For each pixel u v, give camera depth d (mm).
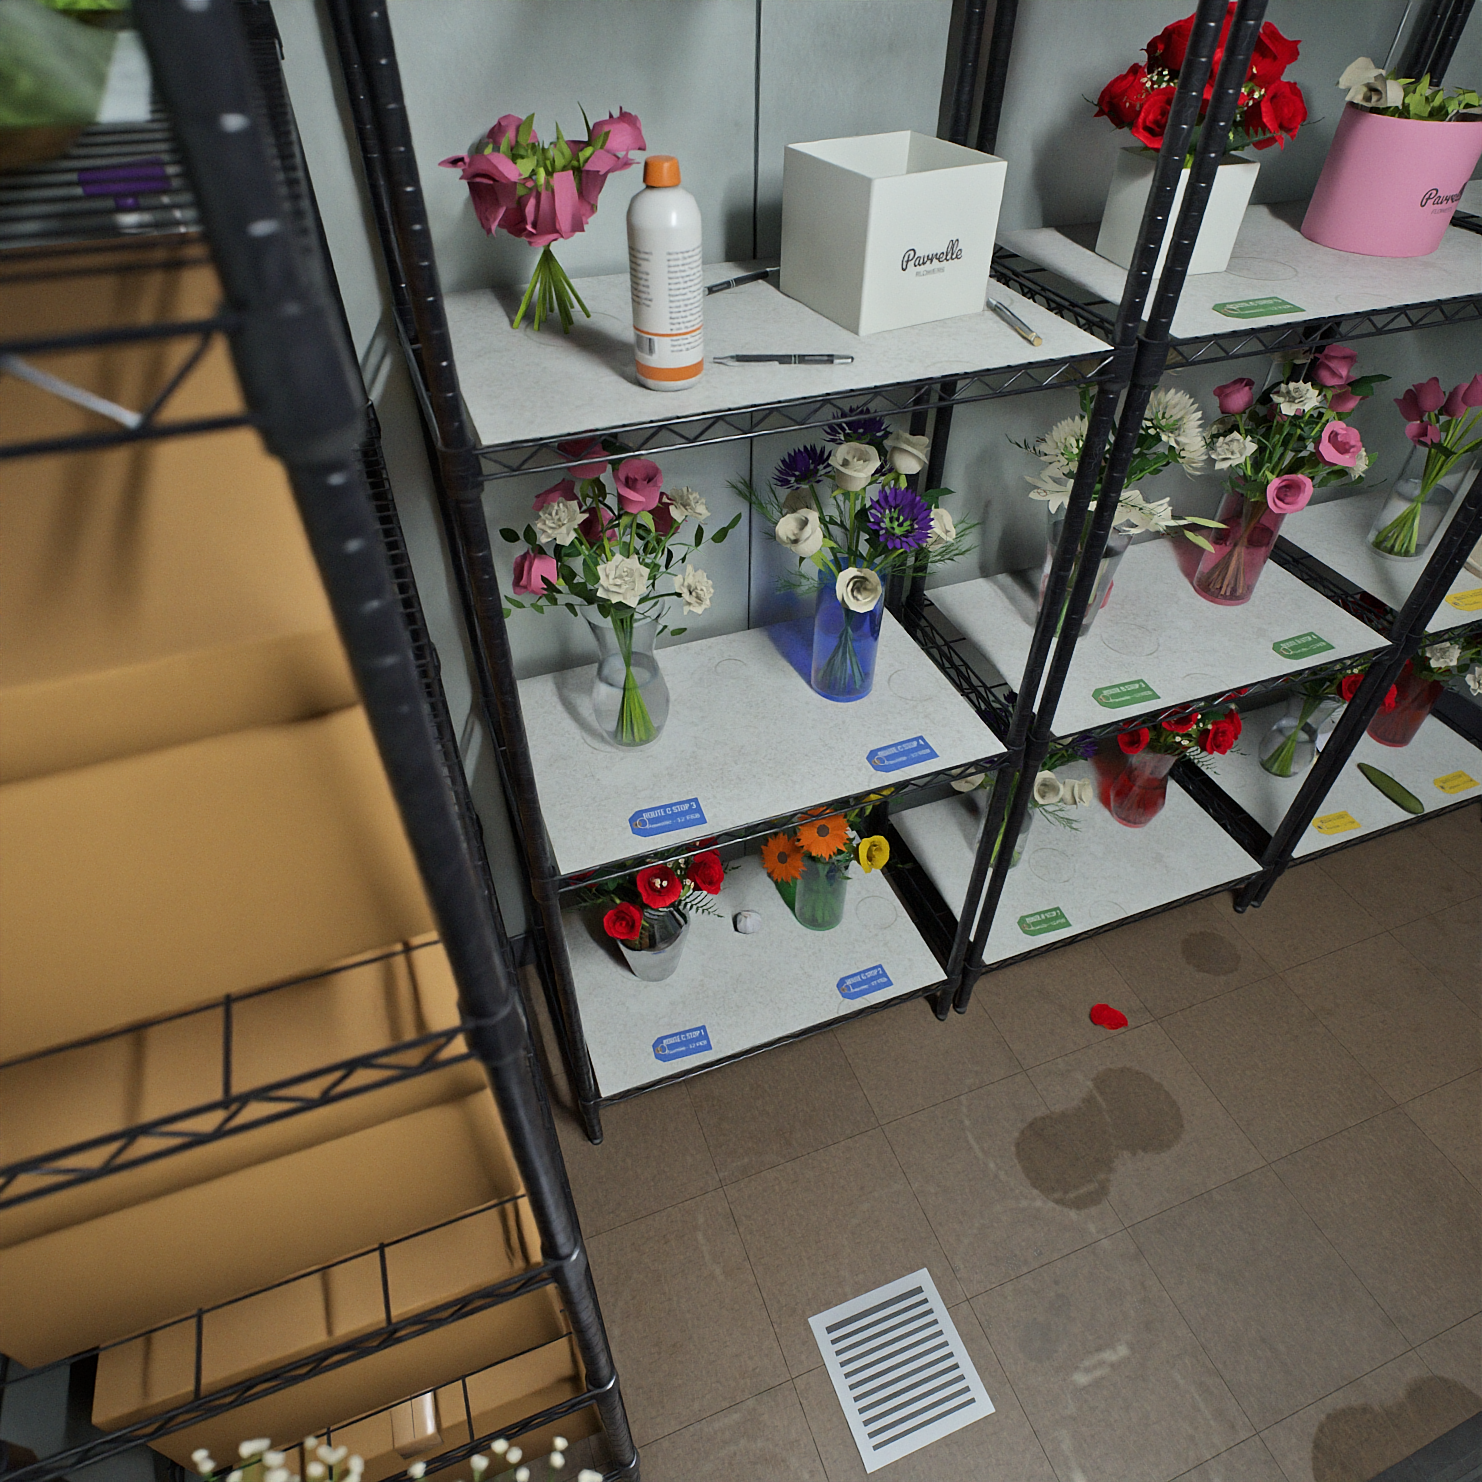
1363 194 1231
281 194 273
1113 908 1918
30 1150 612
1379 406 1866
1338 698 2018
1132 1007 1936
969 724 1447
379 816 508
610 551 1253
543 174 934
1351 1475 1376
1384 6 1345
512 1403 1105
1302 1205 1653
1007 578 1743
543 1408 1153
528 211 936
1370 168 1214
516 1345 1028
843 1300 1538
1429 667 2127
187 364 283
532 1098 621
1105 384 1050
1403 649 1643
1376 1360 1482
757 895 1935
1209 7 830
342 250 1080
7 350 264
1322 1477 1374
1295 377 1675
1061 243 1292
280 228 274
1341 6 1322
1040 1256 1589
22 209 959
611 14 1032
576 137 1092
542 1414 1004
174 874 482
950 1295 1545
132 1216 646
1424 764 2233
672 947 1687
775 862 1673
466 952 497
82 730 410
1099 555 1213
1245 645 1599
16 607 431
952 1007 1933
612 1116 1760
